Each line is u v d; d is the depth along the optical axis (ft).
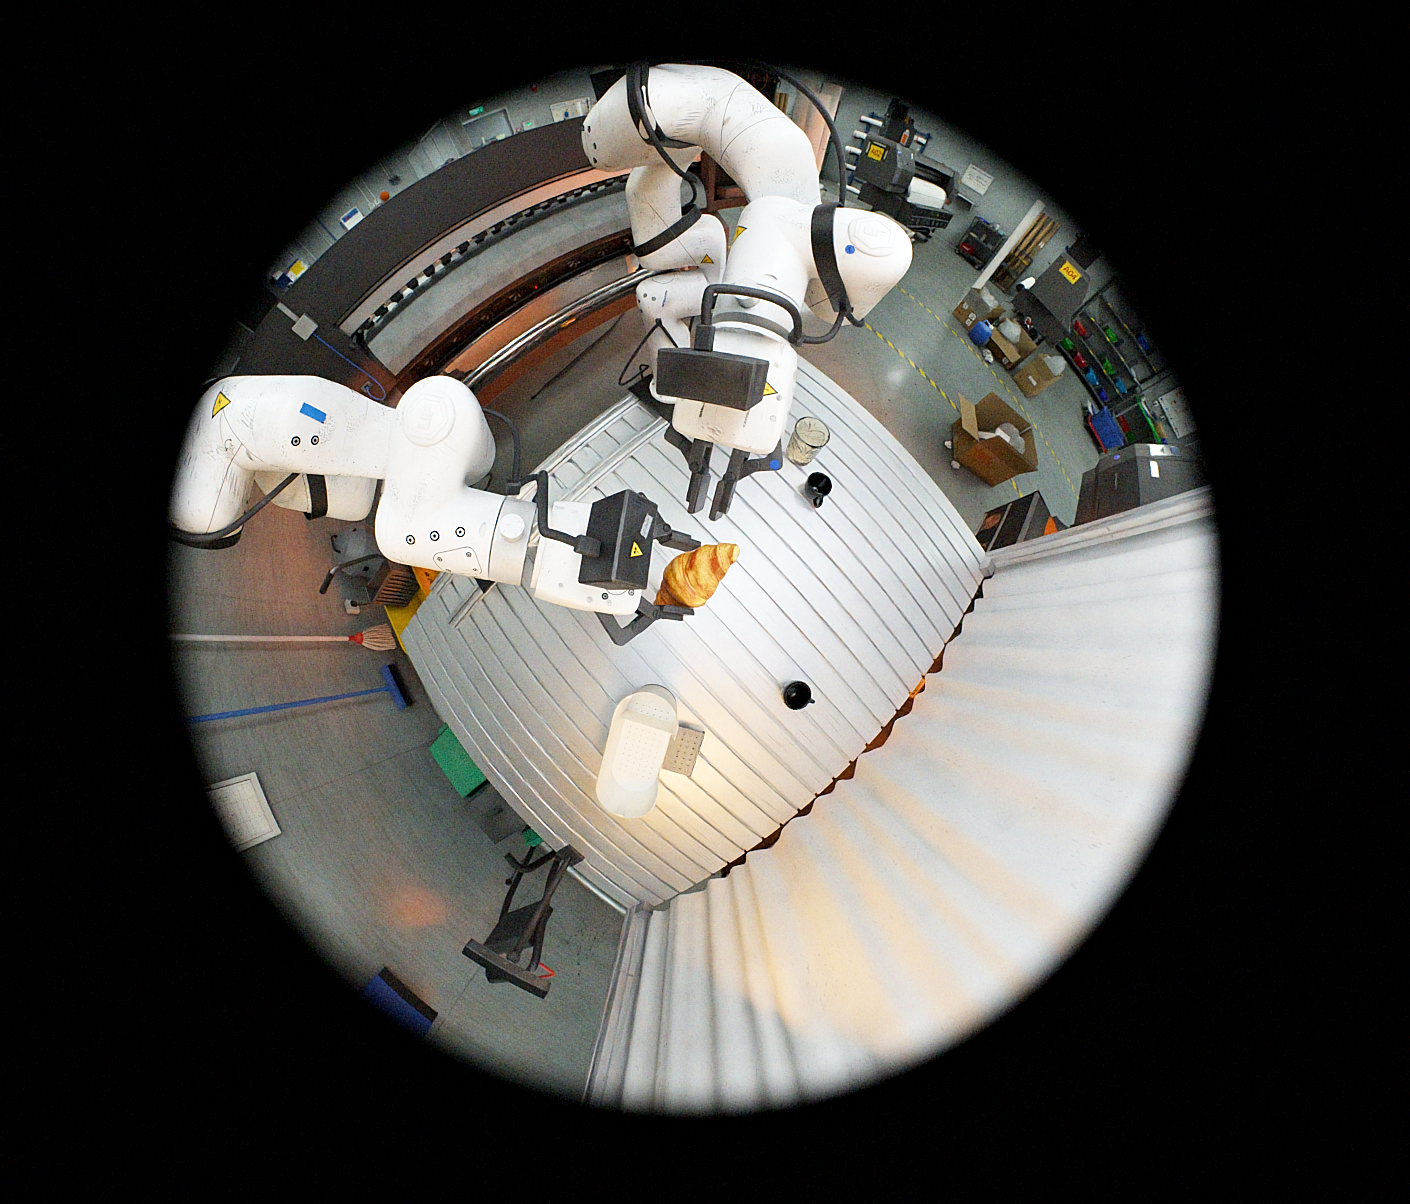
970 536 2.163
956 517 2.186
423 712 3.944
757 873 1.582
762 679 2.033
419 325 2.002
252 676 1.179
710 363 0.478
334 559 3.247
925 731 1.619
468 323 3.451
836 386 2.349
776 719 2.033
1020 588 1.644
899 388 5.141
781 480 2.214
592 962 2.367
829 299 0.562
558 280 4.073
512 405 5.090
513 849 3.421
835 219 0.342
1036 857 0.421
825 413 2.303
